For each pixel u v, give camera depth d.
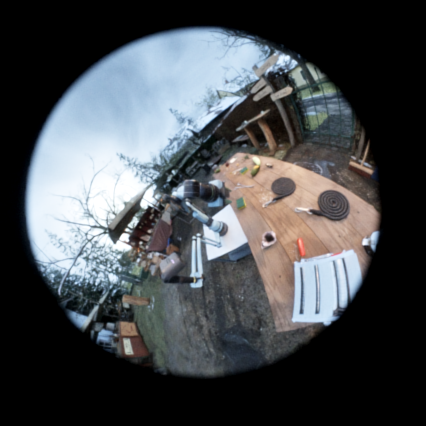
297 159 0.896
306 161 0.727
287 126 0.779
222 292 0.764
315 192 0.221
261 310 0.328
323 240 0.121
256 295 0.492
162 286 1.626
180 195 0.244
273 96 0.462
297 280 0.090
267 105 0.849
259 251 0.348
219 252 0.631
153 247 2.131
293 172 0.381
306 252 0.165
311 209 0.210
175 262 0.187
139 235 2.578
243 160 1.019
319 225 0.161
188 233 2.409
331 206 0.124
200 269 0.269
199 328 0.426
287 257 0.223
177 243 2.541
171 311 0.868
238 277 0.794
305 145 0.771
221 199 0.273
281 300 0.119
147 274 2.739
